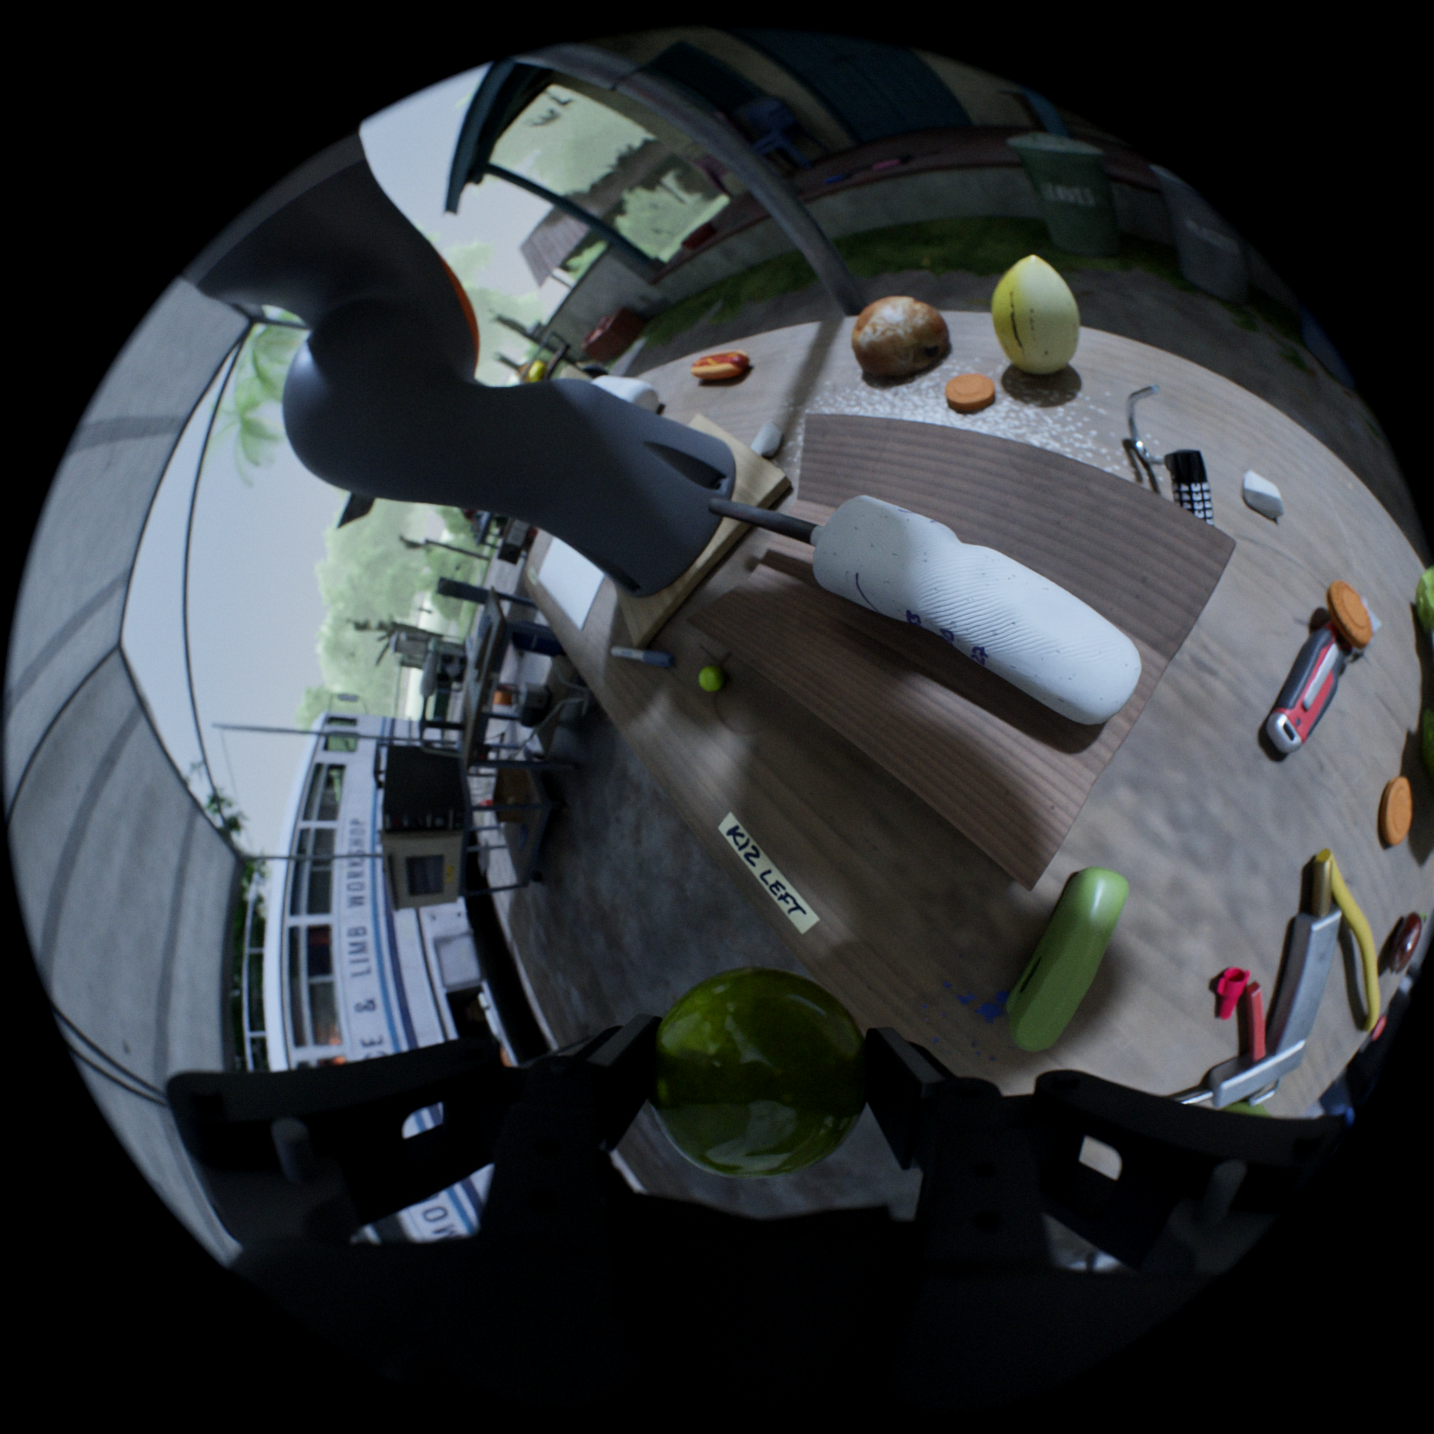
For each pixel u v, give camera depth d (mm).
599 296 2344
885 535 165
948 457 169
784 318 1309
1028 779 159
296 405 76
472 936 2922
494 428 188
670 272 1820
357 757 3822
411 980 2341
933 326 168
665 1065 62
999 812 156
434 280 82
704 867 1439
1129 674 104
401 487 183
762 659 253
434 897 1876
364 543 8596
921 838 223
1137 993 112
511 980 3481
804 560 279
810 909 273
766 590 299
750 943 1260
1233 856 85
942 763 179
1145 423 99
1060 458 117
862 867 249
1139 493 92
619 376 2828
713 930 1386
